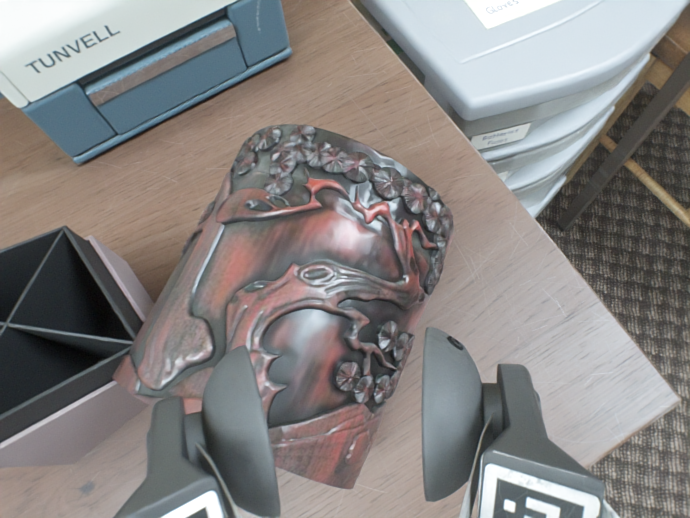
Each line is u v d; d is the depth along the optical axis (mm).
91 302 315
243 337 192
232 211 219
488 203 349
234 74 390
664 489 917
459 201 352
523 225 341
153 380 195
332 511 286
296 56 412
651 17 500
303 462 191
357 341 205
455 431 98
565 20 509
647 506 909
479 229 343
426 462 97
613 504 916
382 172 218
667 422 959
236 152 382
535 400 97
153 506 76
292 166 219
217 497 83
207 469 101
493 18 513
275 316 196
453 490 104
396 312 224
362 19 422
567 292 322
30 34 284
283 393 193
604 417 293
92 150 380
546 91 485
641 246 1094
